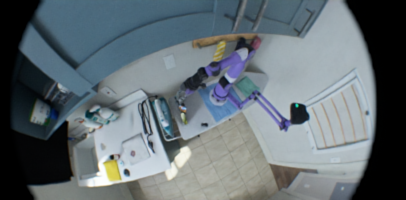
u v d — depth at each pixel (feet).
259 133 4.406
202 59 2.305
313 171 3.036
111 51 0.382
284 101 2.508
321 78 1.013
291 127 2.412
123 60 0.478
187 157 4.493
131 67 1.572
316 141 1.371
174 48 1.683
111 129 2.102
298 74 1.685
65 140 0.949
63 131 0.968
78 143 1.829
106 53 0.371
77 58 0.271
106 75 0.483
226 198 3.520
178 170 4.229
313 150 1.431
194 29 0.516
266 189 3.440
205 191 3.758
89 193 1.413
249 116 4.862
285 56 1.868
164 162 1.852
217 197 3.582
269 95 3.127
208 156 4.497
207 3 0.384
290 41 1.478
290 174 3.523
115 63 0.459
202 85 1.609
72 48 0.209
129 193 3.413
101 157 1.771
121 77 1.623
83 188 1.311
